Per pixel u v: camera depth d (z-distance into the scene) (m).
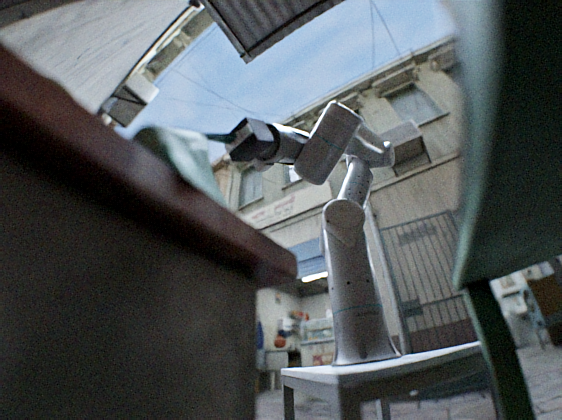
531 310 2.650
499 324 0.246
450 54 3.810
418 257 2.740
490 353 0.236
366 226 3.401
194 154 0.285
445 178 2.998
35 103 0.113
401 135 3.311
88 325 0.126
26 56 0.323
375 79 4.756
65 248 0.131
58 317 0.112
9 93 0.098
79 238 0.142
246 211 5.263
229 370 0.210
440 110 3.633
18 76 0.104
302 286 7.333
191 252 0.232
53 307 0.112
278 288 6.382
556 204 0.133
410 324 2.409
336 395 0.242
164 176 0.199
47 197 0.129
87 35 0.531
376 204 3.481
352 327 0.453
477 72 0.072
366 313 0.460
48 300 0.111
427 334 2.098
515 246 0.195
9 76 0.098
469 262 0.218
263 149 0.506
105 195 0.172
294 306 6.774
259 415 2.049
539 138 0.083
